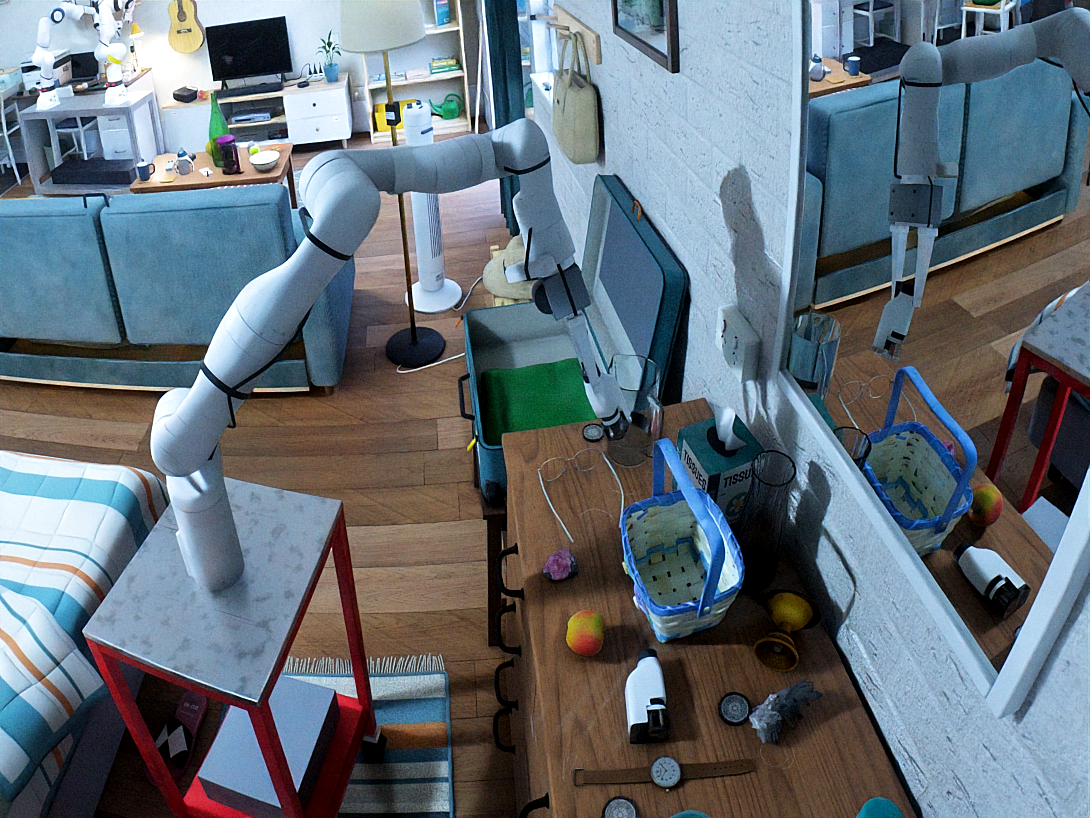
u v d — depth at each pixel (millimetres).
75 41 6002
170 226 2515
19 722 827
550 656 692
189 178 3972
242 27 5532
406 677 1322
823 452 662
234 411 854
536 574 831
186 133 5475
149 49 5887
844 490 598
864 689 461
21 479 1491
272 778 730
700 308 1140
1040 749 212
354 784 1062
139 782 1100
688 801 441
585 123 1818
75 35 5994
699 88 1126
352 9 2466
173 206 2524
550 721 600
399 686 1299
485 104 5249
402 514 1879
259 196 2483
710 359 1082
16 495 1434
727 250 1017
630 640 674
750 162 924
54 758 843
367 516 1899
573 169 2273
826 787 381
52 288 2657
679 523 773
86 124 5490
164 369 2589
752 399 894
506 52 3070
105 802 1044
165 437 843
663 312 1204
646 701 560
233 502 1079
